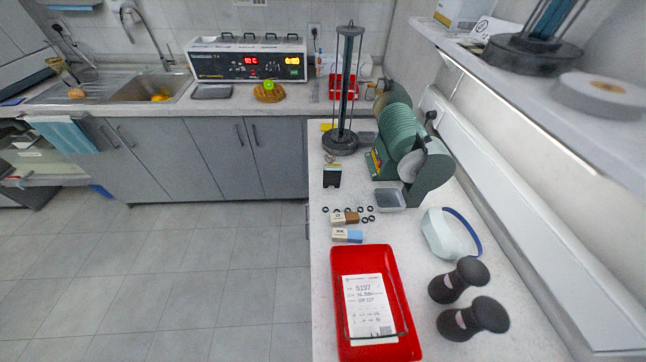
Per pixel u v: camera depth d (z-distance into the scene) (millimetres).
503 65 420
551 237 461
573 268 424
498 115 628
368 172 821
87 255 1480
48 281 1363
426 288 546
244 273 1427
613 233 396
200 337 1192
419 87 1064
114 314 1253
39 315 1240
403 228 661
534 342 476
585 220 435
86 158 1312
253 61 1207
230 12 1304
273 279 1407
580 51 398
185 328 1217
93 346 1153
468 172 696
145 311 1268
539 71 395
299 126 1226
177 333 1201
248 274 1424
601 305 384
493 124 645
